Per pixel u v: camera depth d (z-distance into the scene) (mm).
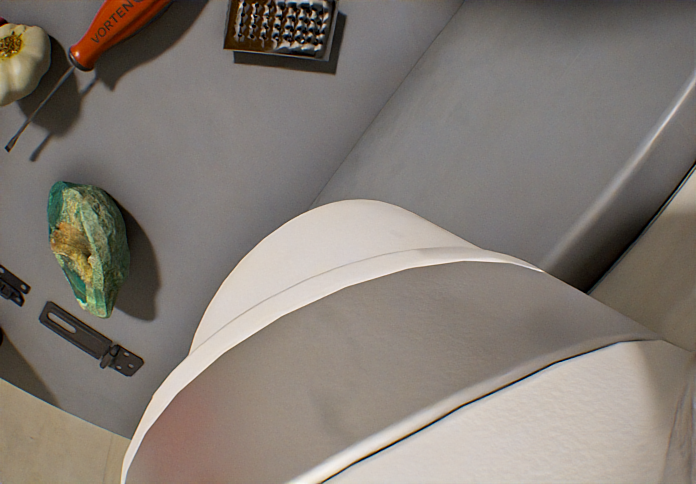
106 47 188
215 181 256
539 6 147
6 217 250
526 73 139
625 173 90
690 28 81
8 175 234
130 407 361
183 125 235
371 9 212
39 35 179
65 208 219
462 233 134
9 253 265
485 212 129
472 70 172
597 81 107
